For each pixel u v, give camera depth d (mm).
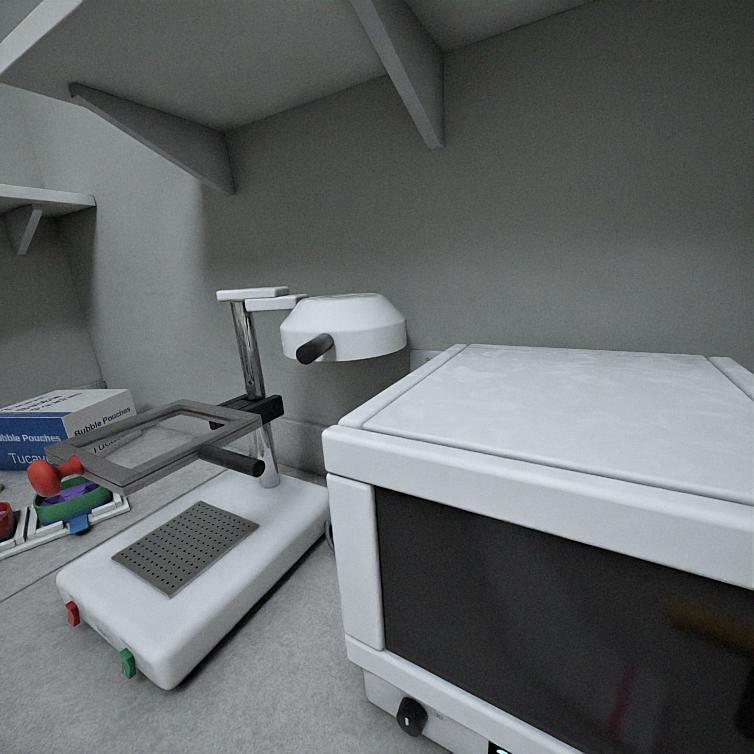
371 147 460
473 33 357
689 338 358
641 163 339
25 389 887
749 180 308
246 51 364
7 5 748
